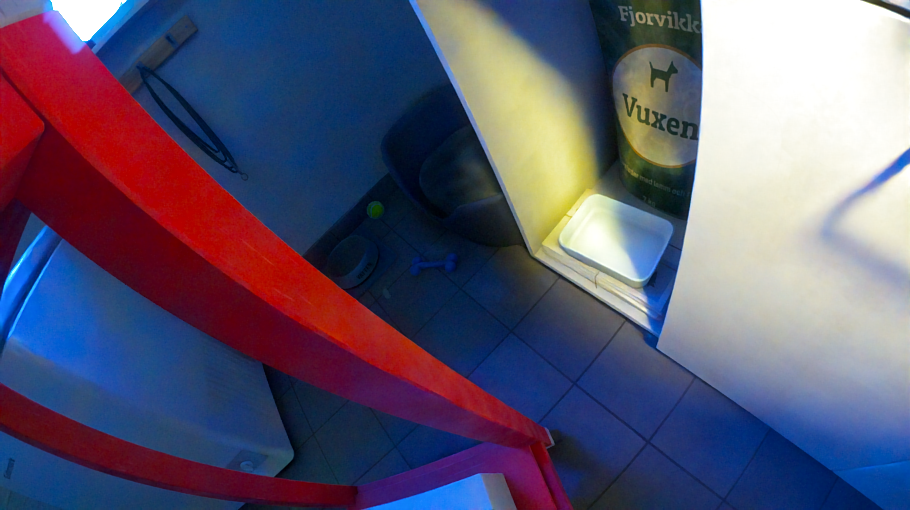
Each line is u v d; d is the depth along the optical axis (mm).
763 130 160
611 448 559
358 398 176
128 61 588
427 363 218
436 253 1052
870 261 129
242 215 114
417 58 1138
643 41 485
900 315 115
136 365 520
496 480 394
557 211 758
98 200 62
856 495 245
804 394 264
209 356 797
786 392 296
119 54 562
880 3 53
